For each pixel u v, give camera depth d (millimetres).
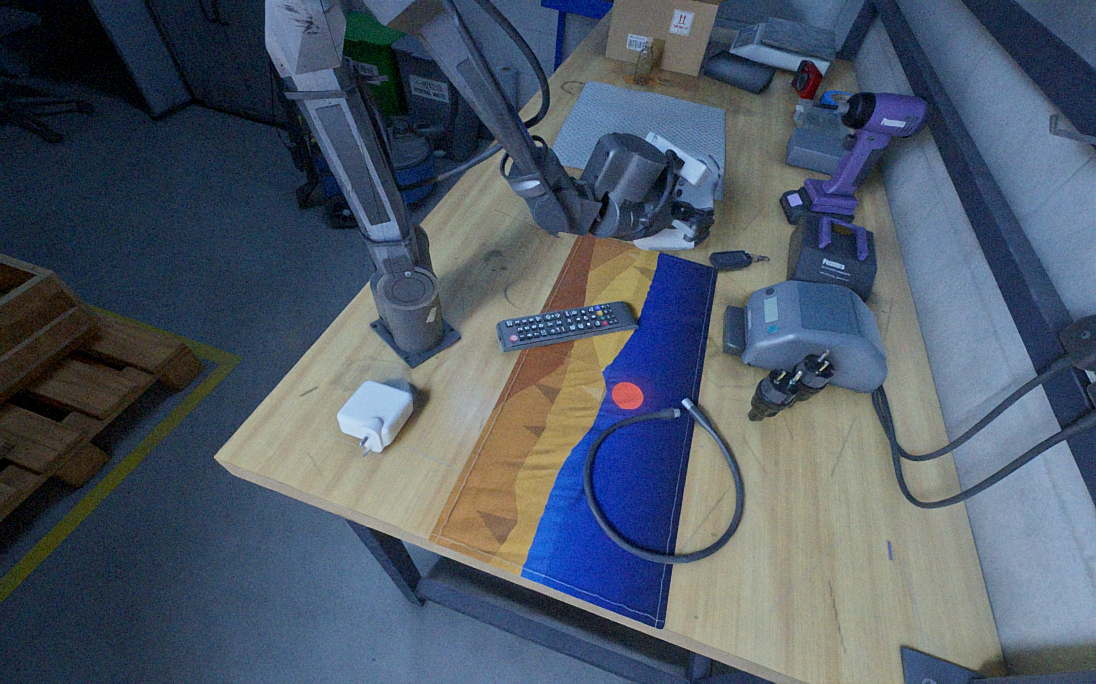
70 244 1861
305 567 1226
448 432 526
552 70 2313
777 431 571
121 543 1218
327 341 588
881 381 588
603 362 609
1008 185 628
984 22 719
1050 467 453
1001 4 689
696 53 1223
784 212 873
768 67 1244
